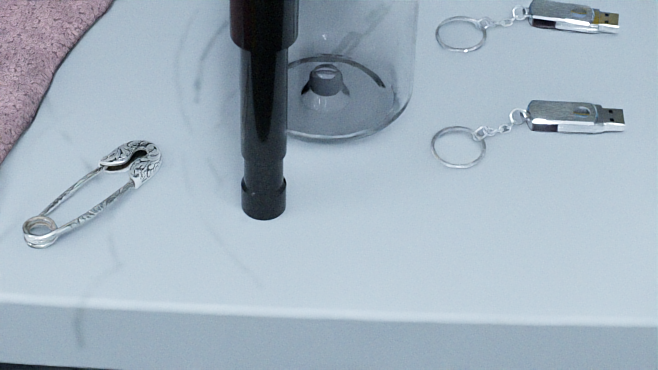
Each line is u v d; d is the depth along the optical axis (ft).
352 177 1.882
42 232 1.779
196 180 1.864
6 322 1.718
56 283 1.718
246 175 1.791
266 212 1.806
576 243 1.810
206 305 1.707
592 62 2.080
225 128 1.940
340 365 1.756
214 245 1.780
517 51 2.091
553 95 2.022
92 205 1.820
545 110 1.967
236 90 1.999
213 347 1.739
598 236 1.821
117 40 2.067
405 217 1.832
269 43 1.651
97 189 1.841
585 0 2.189
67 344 1.738
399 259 1.778
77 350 1.744
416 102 1.998
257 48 1.654
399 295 1.733
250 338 1.729
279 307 1.711
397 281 1.750
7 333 1.729
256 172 1.776
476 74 2.048
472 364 1.755
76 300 1.702
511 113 1.968
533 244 1.806
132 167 1.852
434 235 1.811
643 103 2.017
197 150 1.906
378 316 1.711
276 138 1.746
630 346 1.740
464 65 2.062
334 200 1.849
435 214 1.839
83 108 1.955
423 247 1.795
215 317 1.709
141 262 1.752
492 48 2.093
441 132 1.941
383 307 1.718
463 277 1.760
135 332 1.725
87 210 1.813
